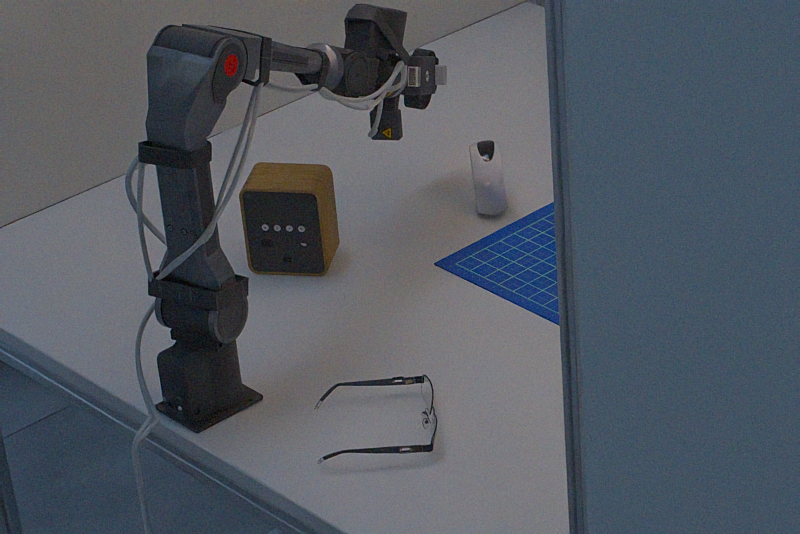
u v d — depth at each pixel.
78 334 2.733
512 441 2.551
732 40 2.011
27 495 3.975
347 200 3.012
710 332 2.148
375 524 2.421
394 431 2.566
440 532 2.410
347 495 2.464
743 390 2.227
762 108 2.082
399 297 2.807
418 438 2.555
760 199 2.132
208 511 3.938
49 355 2.694
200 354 2.543
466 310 2.783
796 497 2.377
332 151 3.127
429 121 3.204
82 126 2.988
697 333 2.133
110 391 2.631
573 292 1.979
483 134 3.172
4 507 3.053
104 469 4.041
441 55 3.383
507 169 3.086
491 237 2.927
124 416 2.653
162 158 2.421
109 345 2.713
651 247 2.030
